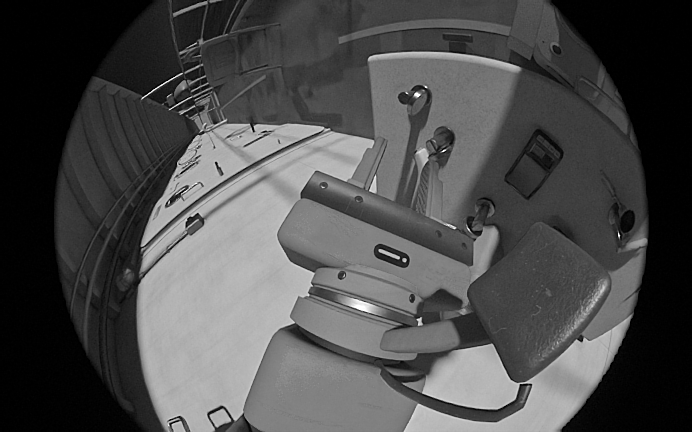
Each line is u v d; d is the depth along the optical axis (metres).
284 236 0.076
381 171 0.505
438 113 0.278
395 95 0.317
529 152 0.173
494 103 0.186
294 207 0.084
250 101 2.462
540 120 0.136
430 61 0.213
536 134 0.148
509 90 0.150
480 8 0.191
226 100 3.847
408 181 0.451
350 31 0.677
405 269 0.079
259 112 2.445
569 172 0.129
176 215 0.832
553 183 0.166
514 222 0.271
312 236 0.078
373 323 0.058
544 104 0.114
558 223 0.181
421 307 0.072
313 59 1.022
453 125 0.272
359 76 0.907
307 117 1.602
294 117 1.775
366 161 0.127
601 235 0.086
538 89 0.107
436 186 0.130
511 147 0.207
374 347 0.051
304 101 1.464
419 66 0.235
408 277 0.077
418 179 0.381
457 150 0.298
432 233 0.092
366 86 0.931
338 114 1.280
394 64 0.264
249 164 1.119
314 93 1.297
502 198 0.272
